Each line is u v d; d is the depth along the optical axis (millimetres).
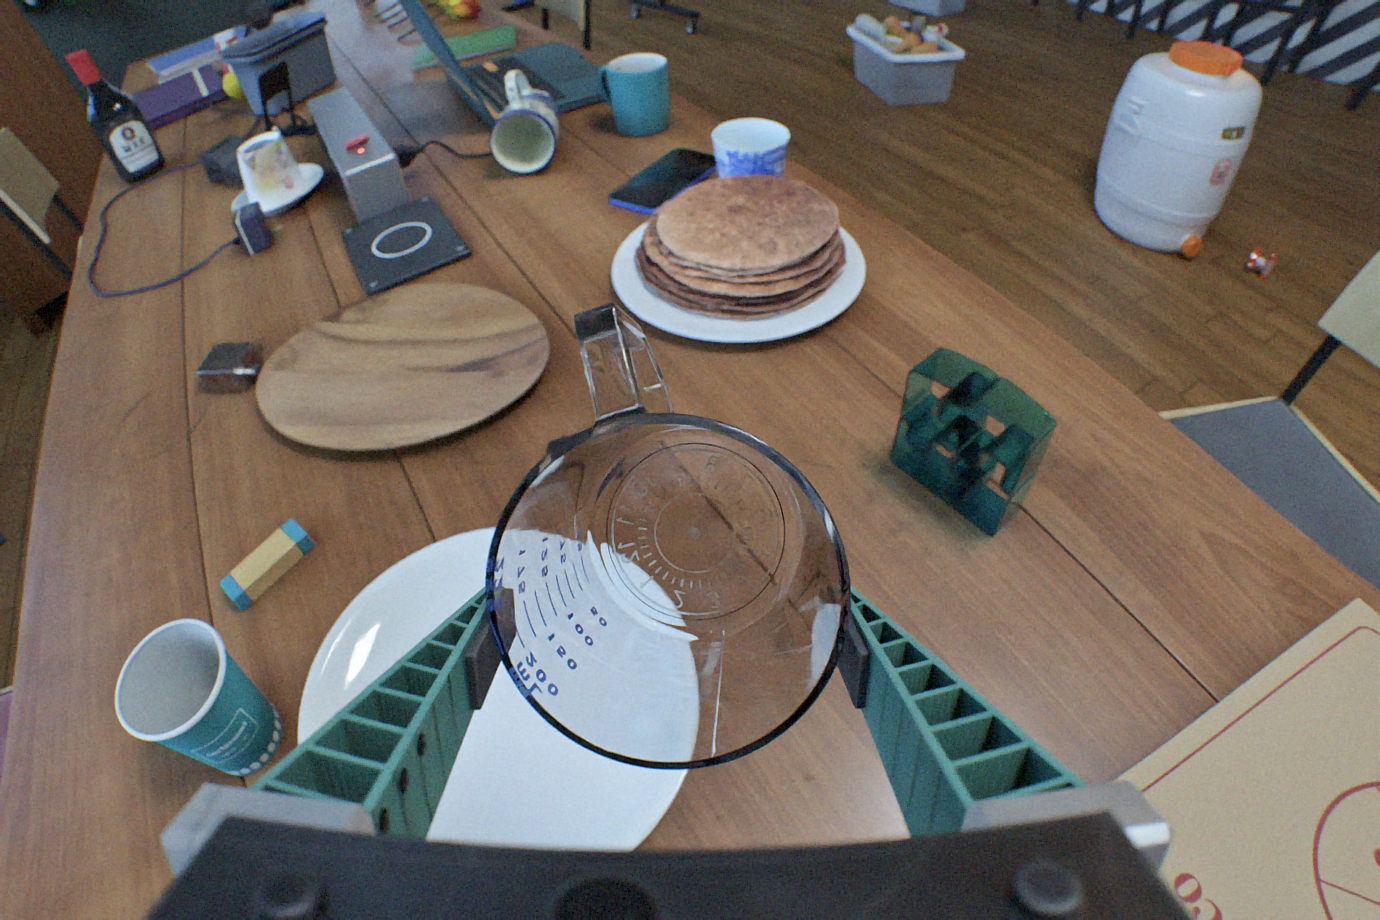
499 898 55
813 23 3515
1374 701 351
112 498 598
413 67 1284
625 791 398
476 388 635
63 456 644
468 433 612
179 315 791
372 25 1610
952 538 508
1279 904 294
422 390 643
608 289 730
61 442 659
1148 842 72
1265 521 487
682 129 972
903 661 135
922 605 476
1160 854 72
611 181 882
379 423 616
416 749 103
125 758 430
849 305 687
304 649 485
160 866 381
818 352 646
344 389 654
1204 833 319
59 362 761
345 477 591
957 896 54
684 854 61
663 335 676
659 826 396
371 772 94
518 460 588
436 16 1469
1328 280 1867
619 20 3743
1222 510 498
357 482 586
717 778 412
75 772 423
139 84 1618
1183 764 345
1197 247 1898
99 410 688
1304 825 314
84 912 364
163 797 411
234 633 496
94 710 455
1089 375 605
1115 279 1901
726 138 812
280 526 561
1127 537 493
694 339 669
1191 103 1627
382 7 1742
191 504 584
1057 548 494
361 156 841
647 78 897
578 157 937
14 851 389
